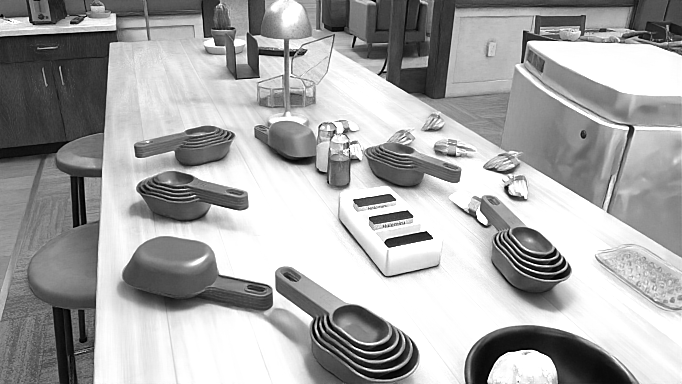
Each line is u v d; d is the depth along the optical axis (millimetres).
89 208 2719
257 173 979
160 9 3563
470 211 854
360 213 776
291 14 1069
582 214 873
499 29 4596
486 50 4643
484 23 4515
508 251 689
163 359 556
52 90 3109
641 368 561
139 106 1316
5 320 1933
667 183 1502
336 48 6472
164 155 1043
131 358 555
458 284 690
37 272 1130
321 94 1450
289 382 534
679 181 1502
